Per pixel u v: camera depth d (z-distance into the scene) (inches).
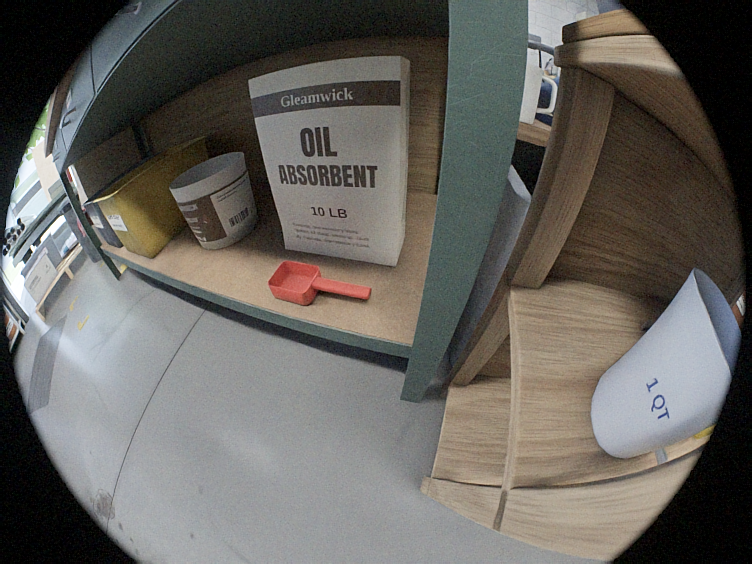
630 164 4.53
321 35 13.83
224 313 27.00
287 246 21.17
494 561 7.91
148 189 18.78
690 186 3.06
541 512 2.36
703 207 2.91
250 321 26.22
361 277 18.68
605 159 5.00
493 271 13.39
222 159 22.32
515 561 7.26
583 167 4.87
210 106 25.64
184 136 30.26
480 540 9.91
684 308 2.07
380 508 13.16
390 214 16.45
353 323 15.79
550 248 7.20
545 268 7.84
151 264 21.28
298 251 21.16
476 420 14.80
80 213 20.54
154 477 11.48
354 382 21.32
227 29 6.78
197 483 12.69
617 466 3.16
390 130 12.21
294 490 14.02
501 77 3.57
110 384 17.52
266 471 14.97
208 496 12.03
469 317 17.77
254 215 23.99
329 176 15.04
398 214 17.23
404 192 18.47
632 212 5.59
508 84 3.63
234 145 30.55
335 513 12.78
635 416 2.81
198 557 6.45
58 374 14.47
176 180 18.91
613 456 3.49
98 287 31.04
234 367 22.01
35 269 18.49
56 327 21.43
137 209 18.03
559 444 4.46
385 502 13.53
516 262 8.57
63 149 7.91
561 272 8.86
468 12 2.61
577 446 4.23
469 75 3.79
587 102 3.51
